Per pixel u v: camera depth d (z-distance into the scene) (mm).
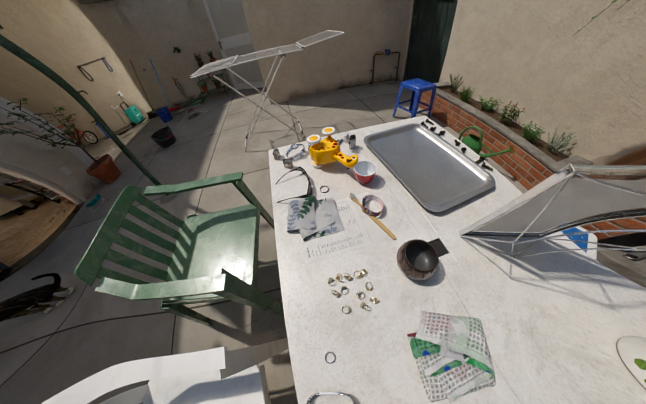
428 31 2198
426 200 504
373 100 2632
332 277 400
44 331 915
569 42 963
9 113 1357
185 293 455
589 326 251
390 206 509
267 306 722
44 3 2181
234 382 444
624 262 751
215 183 760
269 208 1461
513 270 343
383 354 292
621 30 836
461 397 225
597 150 971
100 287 422
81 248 1379
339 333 325
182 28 2912
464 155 585
